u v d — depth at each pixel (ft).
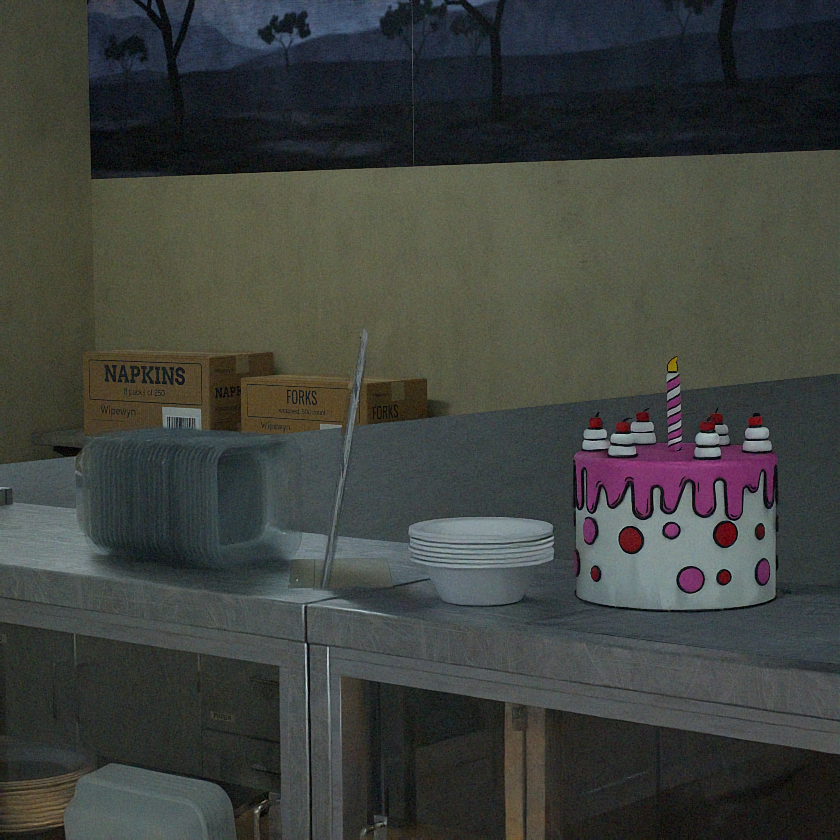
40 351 19.319
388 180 17.462
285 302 18.273
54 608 8.341
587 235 16.263
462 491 9.479
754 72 15.255
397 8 17.274
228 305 18.701
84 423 18.641
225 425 17.852
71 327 19.587
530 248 16.608
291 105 18.069
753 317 15.403
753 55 15.251
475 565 7.265
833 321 15.001
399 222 17.419
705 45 15.493
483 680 7.022
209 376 17.685
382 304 17.592
